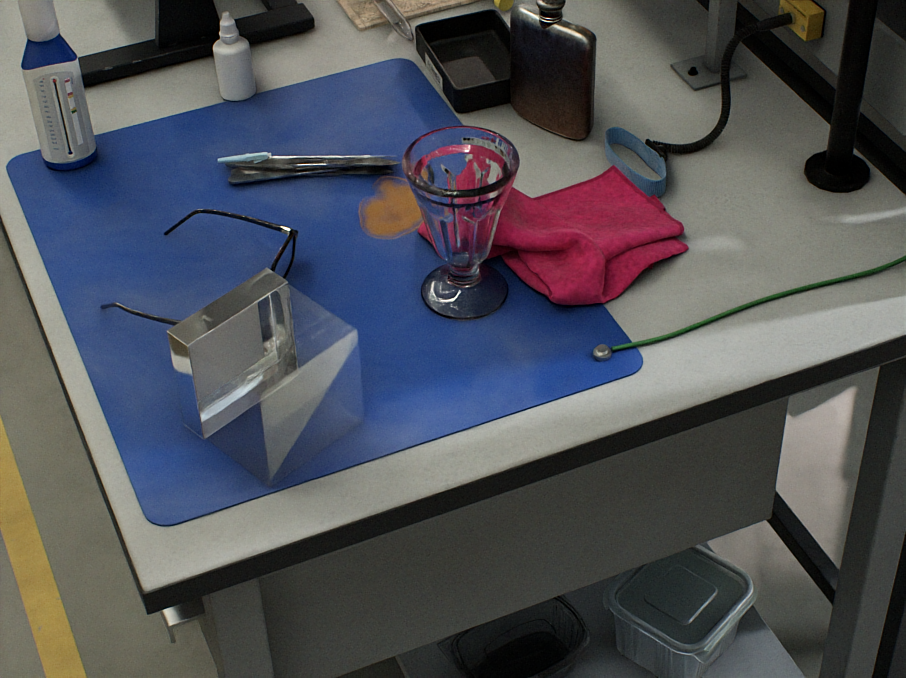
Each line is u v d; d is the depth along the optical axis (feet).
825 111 5.942
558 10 4.953
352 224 4.908
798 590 7.599
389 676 7.305
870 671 5.816
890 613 6.426
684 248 4.769
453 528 4.622
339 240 4.853
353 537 4.087
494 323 4.562
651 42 5.614
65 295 4.702
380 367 4.443
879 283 4.652
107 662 7.405
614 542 4.973
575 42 4.961
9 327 9.113
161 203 5.010
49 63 4.882
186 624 7.551
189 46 5.566
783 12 5.128
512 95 5.283
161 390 4.400
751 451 4.970
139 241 4.876
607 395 4.348
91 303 4.673
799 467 8.170
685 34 5.646
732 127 5.233
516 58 5.171
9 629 7.559
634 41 5.622
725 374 4.395
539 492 4.679
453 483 4.132
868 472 5.184
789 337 4.496
